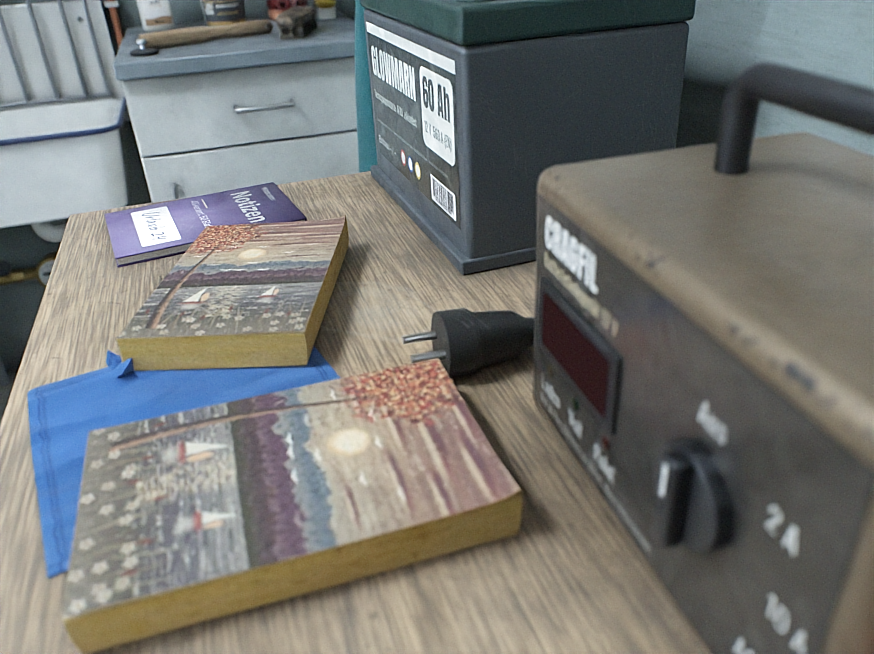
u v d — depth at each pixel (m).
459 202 0.499
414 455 0.312
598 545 0.293
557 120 0.481
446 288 0.494
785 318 0.188
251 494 0.296
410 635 0.261
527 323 0.402
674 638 0.255
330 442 0.322
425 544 0.285
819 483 0.170
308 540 0.274
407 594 0.277
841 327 0.183
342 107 1.501
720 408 0.204
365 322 0.459
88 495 0.299
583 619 0.264
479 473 0.300
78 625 0.251
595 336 0.271
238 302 0.439
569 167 0.300
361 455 0.314
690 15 0.477
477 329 0.385
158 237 0.576
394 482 0.298
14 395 0.406
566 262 0.290
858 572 0.164
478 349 0.384
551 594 0.274
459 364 0.385
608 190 0.275
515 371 0.404
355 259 0.542
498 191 0.490
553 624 0.263
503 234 0.507
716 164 0.286
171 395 0.397
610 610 0.267
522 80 0.459
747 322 0.191
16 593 0.286
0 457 0.360
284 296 0.442
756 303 0.196
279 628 0.267
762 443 0.188
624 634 0.258
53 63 1.713
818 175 0.278
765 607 0.200
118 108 1.681
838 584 0.170
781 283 0.205
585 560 0.287
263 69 1.421
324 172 1.554
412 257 0.540
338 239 0.516
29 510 0.326
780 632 0.195
